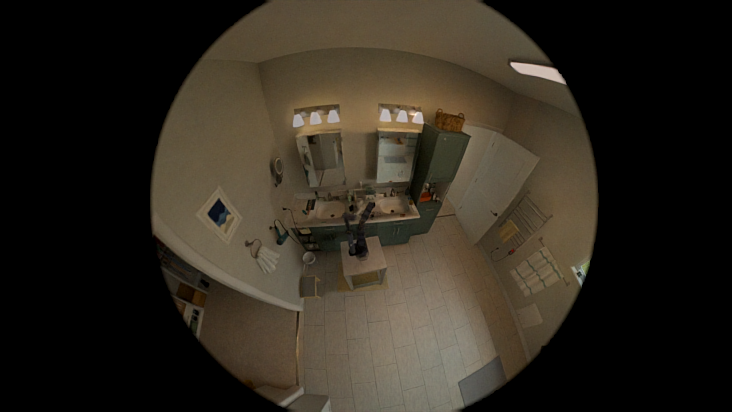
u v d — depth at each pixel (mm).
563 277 707
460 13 249
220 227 630
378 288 1923
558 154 863
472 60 778
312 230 1800
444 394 739
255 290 841
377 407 689
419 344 1322
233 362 717
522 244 1465
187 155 381
